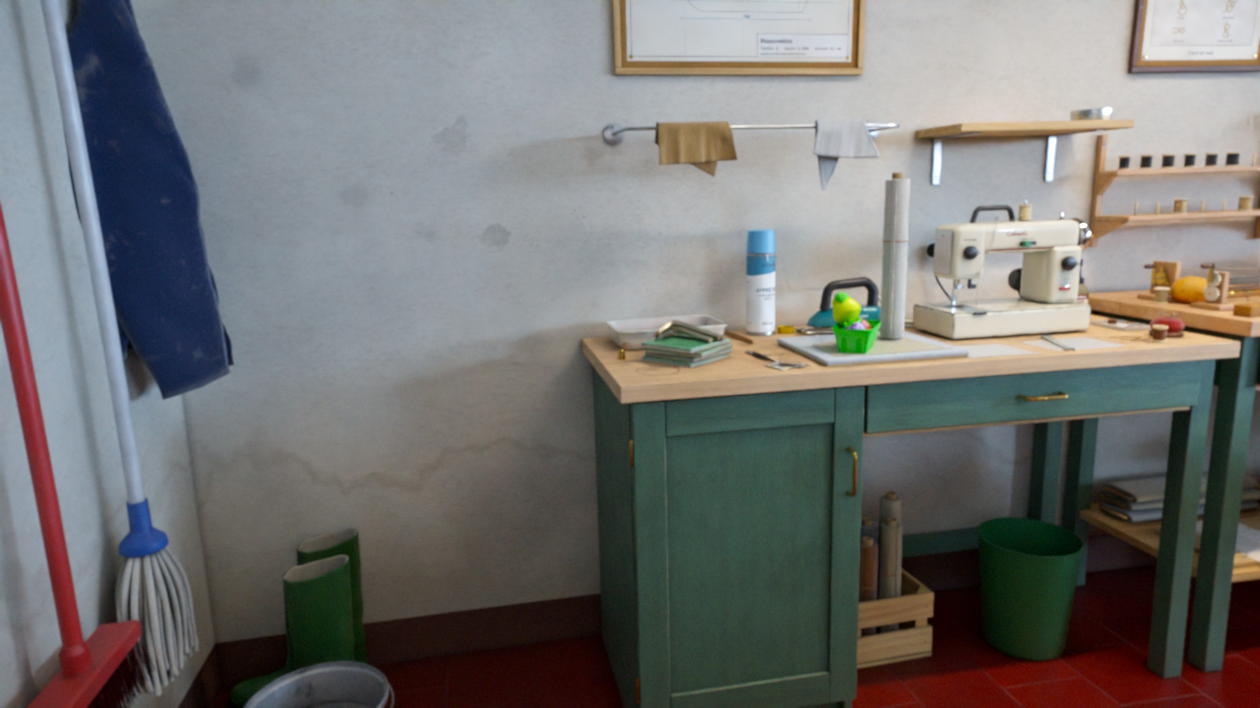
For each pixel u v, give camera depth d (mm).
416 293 1780
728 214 1890
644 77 1792
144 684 1317
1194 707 1709
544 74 1748
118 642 1183
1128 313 1932
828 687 1613
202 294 1491
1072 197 2064
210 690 1790
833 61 1864
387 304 1772
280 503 1807
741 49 1816
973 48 1935
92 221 1239
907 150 1950
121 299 1393
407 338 1795
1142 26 2004
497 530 1922
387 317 1777
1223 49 2060
